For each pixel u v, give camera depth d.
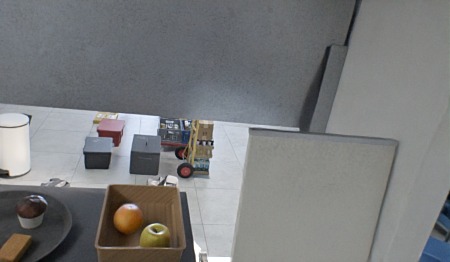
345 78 1.136
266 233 0.864
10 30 0.985
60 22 0.990
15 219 0.953
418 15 0.849
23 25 0.986
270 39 1.101
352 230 0.907
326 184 0.860
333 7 1.086
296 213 0.865
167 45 1.068
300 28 1.094
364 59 1.045
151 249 0.847
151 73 1.110
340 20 1.104
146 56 1.079
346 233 0.906
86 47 1.034
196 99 1.174
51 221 0.967
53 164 4.133
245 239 0.858
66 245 0.900
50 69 1.058
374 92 0.988
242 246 0.861
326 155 0.841
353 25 1.106
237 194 4.129
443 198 0.851
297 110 1.248
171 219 1.053
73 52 1.042
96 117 5.439
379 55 0.980
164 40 1.052
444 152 0.799
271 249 0.878
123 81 1.105
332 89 1.176
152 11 1.008
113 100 1.141
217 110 1.210
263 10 1.056
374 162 0.869
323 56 1.150
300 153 0.827
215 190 4.137
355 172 0.866
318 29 1.104
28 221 0.913
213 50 1.095
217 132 5.749
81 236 0.937
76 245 0.905
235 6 1.039
